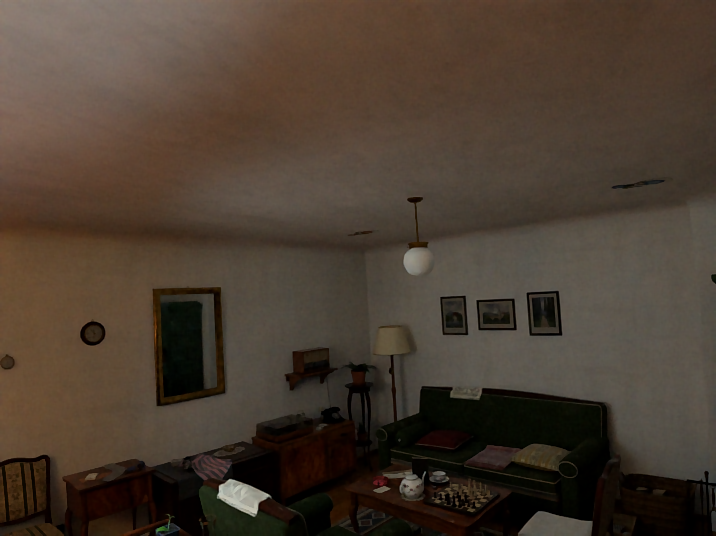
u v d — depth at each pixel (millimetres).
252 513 2084
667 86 1404
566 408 3962
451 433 4279
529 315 4366
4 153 1653
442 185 2620
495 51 1164
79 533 3242
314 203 2929
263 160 1979
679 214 3563
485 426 4409
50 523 3006
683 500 3131
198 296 4116
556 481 3365
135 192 2369
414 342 5278
